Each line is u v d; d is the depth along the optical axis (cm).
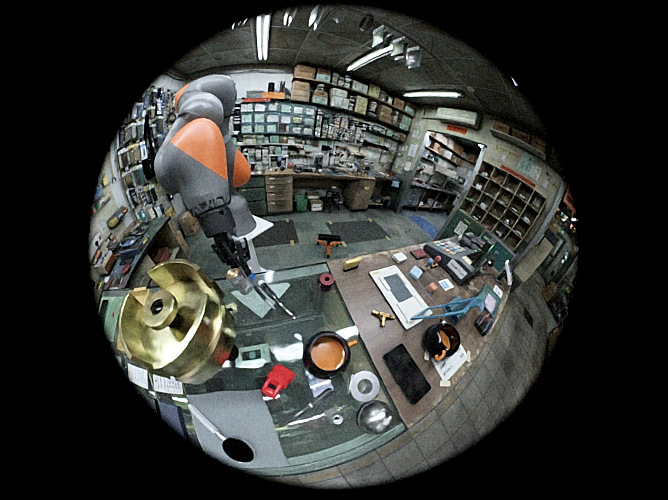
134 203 62.6
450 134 177.1
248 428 13.9
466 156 356.6
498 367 79.1
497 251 132.7
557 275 168.2
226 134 42.1
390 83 155.5
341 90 166.3
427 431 48.8
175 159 15.1
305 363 25.5
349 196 299.4
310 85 163.8
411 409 20.6
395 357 30.7
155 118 55.6
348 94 190.4
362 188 271.5
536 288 200.9
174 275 15.6
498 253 131.5
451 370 27.4
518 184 102.0
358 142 242.5
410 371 27.7
